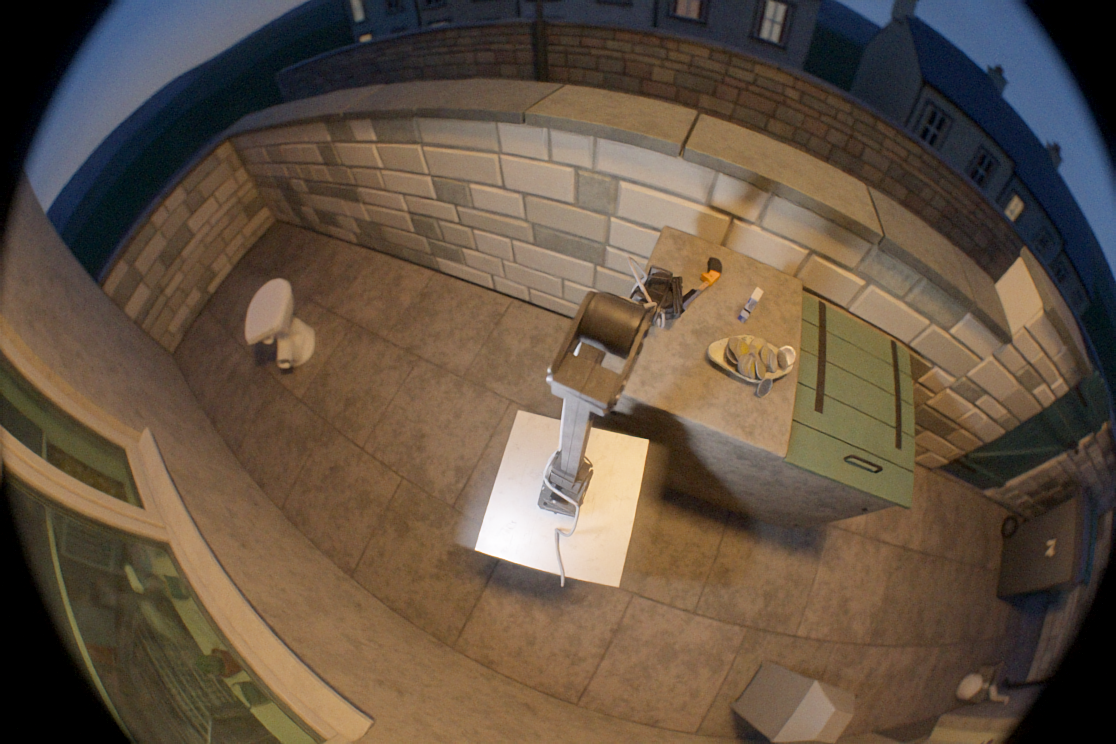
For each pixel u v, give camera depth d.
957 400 0.990
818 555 1.321
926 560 1.167
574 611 1.282
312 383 1.814
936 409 1.127
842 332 1.000
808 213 0.888
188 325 2.047
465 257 1.938
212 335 2.015
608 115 0.992
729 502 1.372
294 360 1.806
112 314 1.019
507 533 0.789
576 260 1.590
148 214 1.257
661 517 1.480
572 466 0.622
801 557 1.329
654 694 1.065
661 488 1.545
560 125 1.013
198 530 0.655
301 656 0.545
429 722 0.585
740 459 0.966
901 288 0.862
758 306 1.026
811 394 0.893
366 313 2.050
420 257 2.144
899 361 0.942
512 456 0.884
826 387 0.903
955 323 0.791
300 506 1.452
